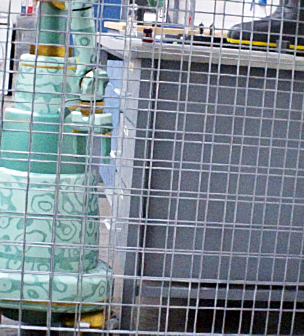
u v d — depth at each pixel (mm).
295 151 2919
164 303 3390
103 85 2549
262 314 3346
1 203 2675
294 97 2891
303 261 2980
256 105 2880
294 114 2900
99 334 2709
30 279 2652
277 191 2932
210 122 2871
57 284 2651
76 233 2697
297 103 2895
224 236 2933
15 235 2657
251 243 2948
